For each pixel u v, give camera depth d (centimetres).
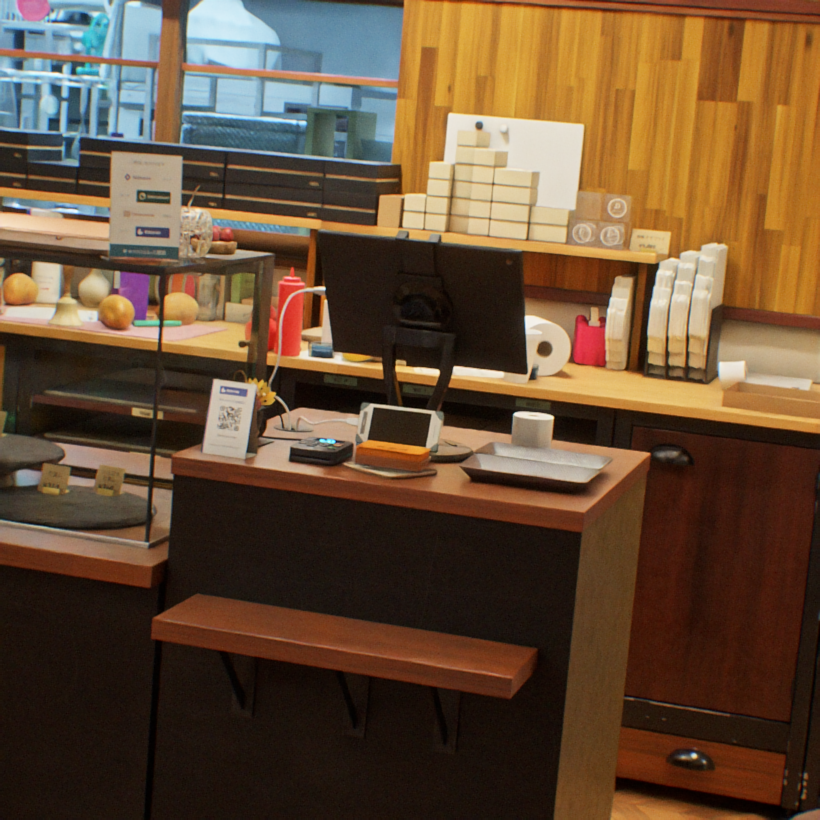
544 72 450.4
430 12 456.5
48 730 271.9
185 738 266.6
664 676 399.1
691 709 398.1
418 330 274.2
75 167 467.3
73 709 270.4
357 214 447.0
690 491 392.9
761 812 401.1
